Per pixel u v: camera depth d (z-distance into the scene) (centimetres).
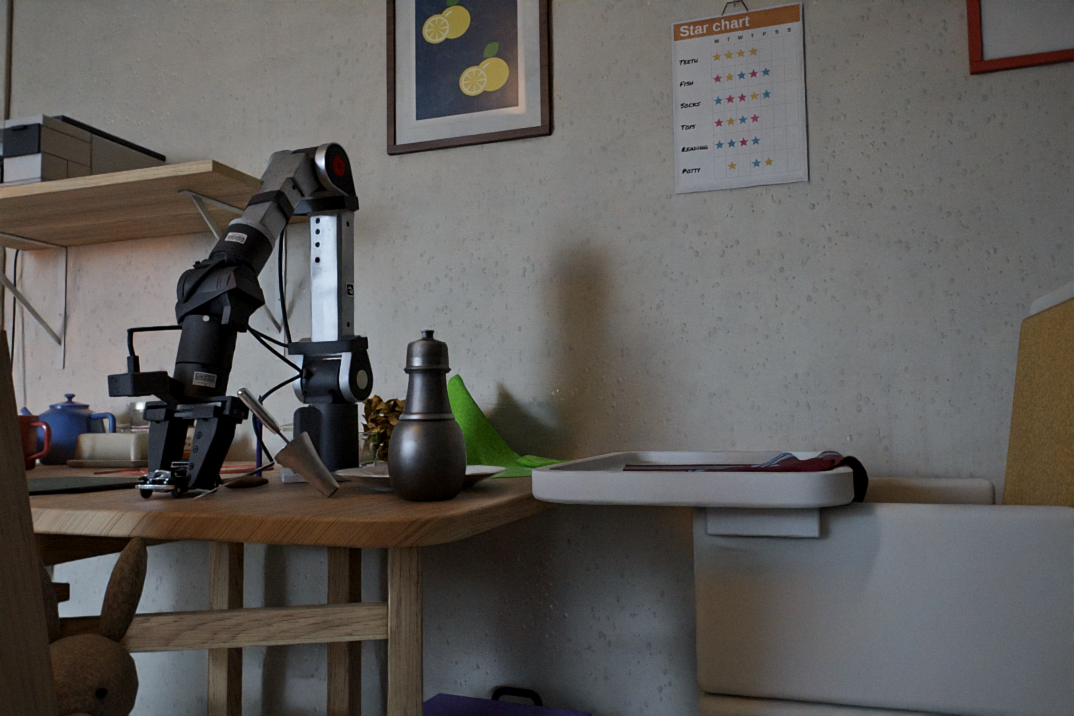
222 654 153.5
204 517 71.7
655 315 144.0
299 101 170.5
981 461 126.5
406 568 97.7
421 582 97.9
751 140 140.1
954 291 129.1
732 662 76.8
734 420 138.6
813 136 137.4
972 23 129.4
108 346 182.7
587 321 147.9
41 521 77.5
